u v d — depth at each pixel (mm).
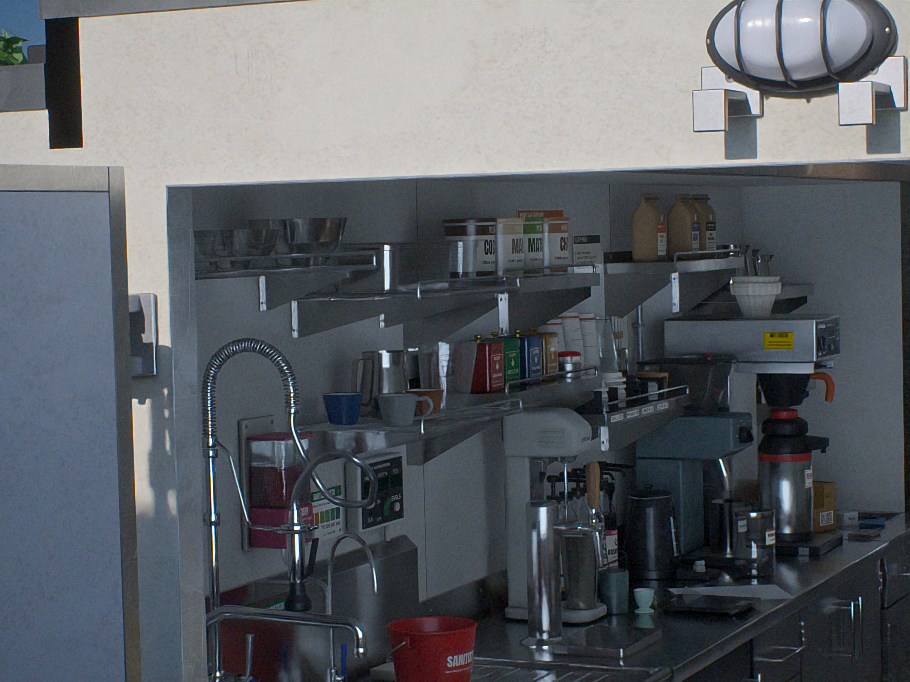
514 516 5148
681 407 5820
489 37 2444
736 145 2331
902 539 6422
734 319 6081
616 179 5363
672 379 6167
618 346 5751
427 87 2480
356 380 4414
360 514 4527
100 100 2667
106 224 2473
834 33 2199
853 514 6601
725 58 2273
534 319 5258
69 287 2417
